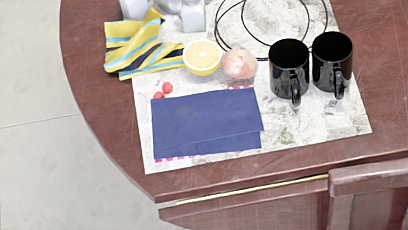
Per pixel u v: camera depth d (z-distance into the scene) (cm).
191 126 181.0
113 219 260.1
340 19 195.7
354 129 178.6
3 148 277.6
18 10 310.8
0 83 292.7
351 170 154.6
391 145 176.1
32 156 275.0
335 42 183.4
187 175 175.8
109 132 183.2
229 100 184.0
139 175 176.7
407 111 180.4
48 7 310.5
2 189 269.0
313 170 175.4
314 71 181.8
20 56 298.7
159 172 176.7
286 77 178.2
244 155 177.1
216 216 176.4
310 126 179.8
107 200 263.9
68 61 195.0
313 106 182.6
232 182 174.3
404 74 185.8
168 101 184.3
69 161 272.9
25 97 288.5
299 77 178.8
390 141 176.6
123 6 197.9
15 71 295.1
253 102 183.2
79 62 194.6
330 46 184.5
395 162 154.9
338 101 182.8
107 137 182.6
